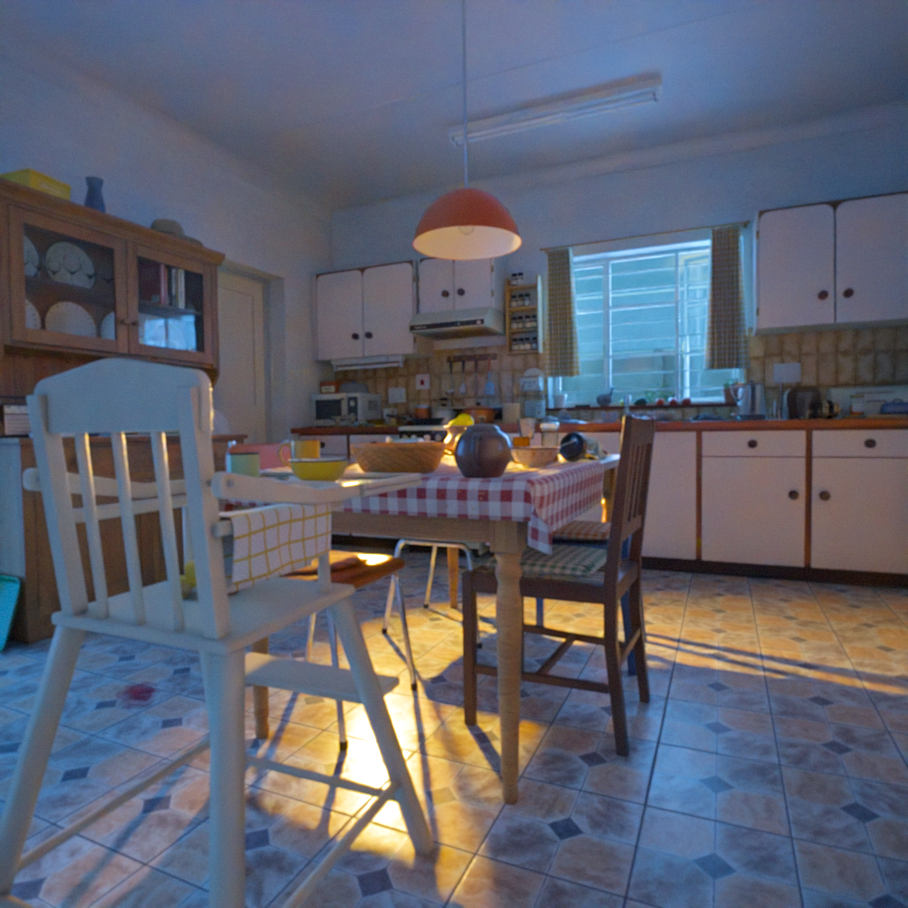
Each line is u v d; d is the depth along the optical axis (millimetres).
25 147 2829
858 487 3129
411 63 3006
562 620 2693
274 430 4652
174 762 1235
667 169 3993
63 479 927
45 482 914
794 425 3216
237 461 1263
